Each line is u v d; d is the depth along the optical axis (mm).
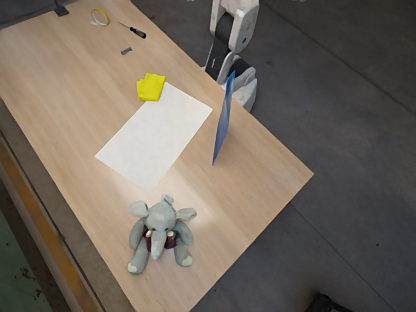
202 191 788
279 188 819
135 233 640
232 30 991
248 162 853
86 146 820
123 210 736
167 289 652
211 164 835
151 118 897
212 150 861
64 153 801
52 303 1143
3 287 952
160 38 1099
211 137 885
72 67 972
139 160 816
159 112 913
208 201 775
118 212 732
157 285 654
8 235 1195
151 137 860
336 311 1175
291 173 850
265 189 813
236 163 847
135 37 1086
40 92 902
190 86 987
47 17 1090
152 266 674
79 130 845
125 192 762
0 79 911
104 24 1096
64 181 759
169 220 566
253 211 774
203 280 671
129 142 843
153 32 1113
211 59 1221
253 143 891
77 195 743
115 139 843
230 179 817
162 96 949
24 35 1026
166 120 900
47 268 1297
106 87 943
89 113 881
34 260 1244
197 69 1034
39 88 910
